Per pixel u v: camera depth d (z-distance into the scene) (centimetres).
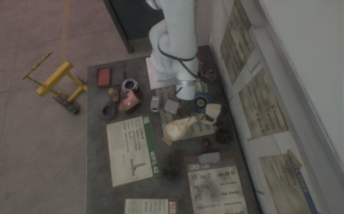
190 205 65.4
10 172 149.6
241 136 72.0
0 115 169.7
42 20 211.4
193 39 45.0
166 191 67.6
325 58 27.2
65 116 164.5
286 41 35.0
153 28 59.4
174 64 55.8
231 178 67.2
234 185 66.3
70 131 158.9
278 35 36.9
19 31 207.6
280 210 50.8
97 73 89.0
